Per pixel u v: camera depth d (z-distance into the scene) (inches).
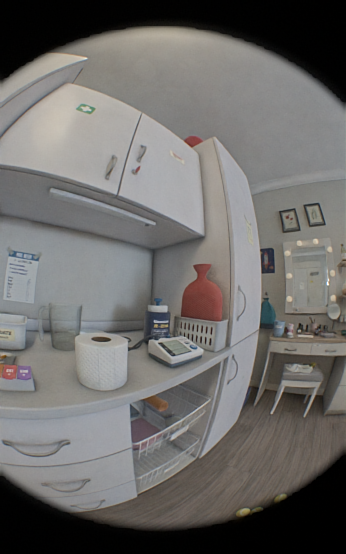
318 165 32.76
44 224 22.67
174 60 10.73
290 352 36.60
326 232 40.00
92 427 7.80
